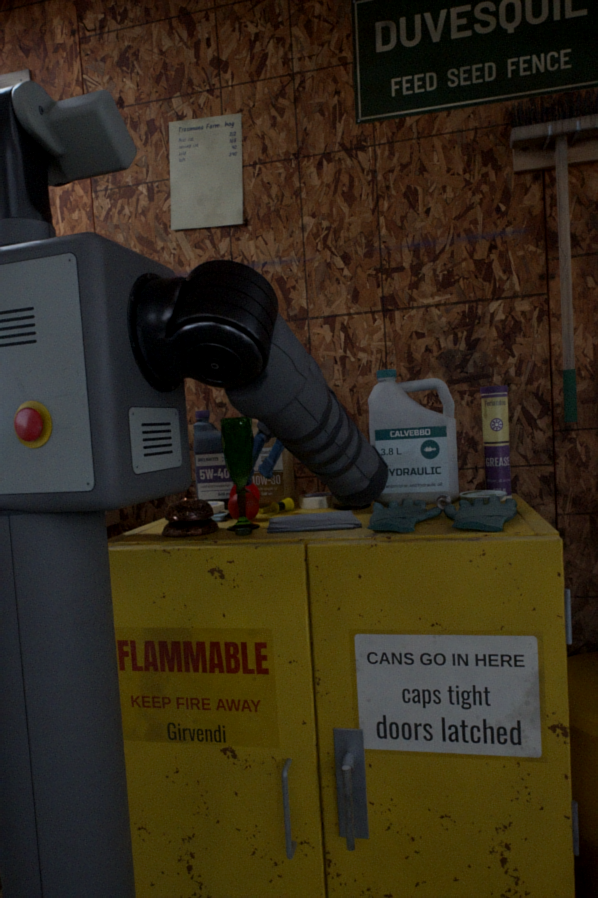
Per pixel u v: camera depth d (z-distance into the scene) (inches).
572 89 55.32
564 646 35.01
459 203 58.19
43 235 27.25
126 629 41.06
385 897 38.40
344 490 35.05
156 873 41.88
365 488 35.45
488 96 56.90
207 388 65.02
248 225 62.82
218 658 39.74
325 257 61.32
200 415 55.41
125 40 64.32
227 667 39.64
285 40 60.70
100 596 27.38
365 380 61.30
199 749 40.51
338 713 38.24
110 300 23.62
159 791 41.39
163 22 63.29
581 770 43.01
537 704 35.53
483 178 57.56
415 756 37.35
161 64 63.65
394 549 36.76
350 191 60.33
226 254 63.54
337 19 59.47
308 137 60.87
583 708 42.71
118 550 40.82
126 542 42.01
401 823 37.84
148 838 41.82
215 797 40.50
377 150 59.50
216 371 25.36
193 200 63.84
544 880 36.16
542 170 56.41
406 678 37.12
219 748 40.19
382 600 37.13
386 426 50.57
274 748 39.34
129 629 41.01
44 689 25.50
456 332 59.06
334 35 59.63
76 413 23.48
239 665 39.45
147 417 25.77
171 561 40.02
